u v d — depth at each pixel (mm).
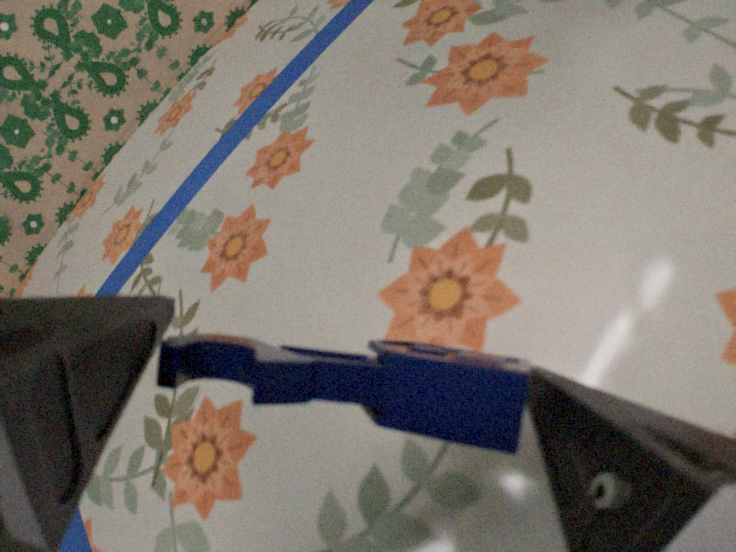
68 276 385
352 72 303
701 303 135
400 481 157
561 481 86
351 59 312
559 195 181
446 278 189
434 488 150
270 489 181
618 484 67
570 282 162
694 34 183
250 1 481
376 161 246
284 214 263
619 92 190
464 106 233
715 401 119
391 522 151
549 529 127
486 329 170
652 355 136
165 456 219
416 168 228
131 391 84
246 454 195
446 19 281
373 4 340
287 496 176
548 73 216
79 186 456
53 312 69
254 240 265
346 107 285
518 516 133
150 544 196
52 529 54
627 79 191
